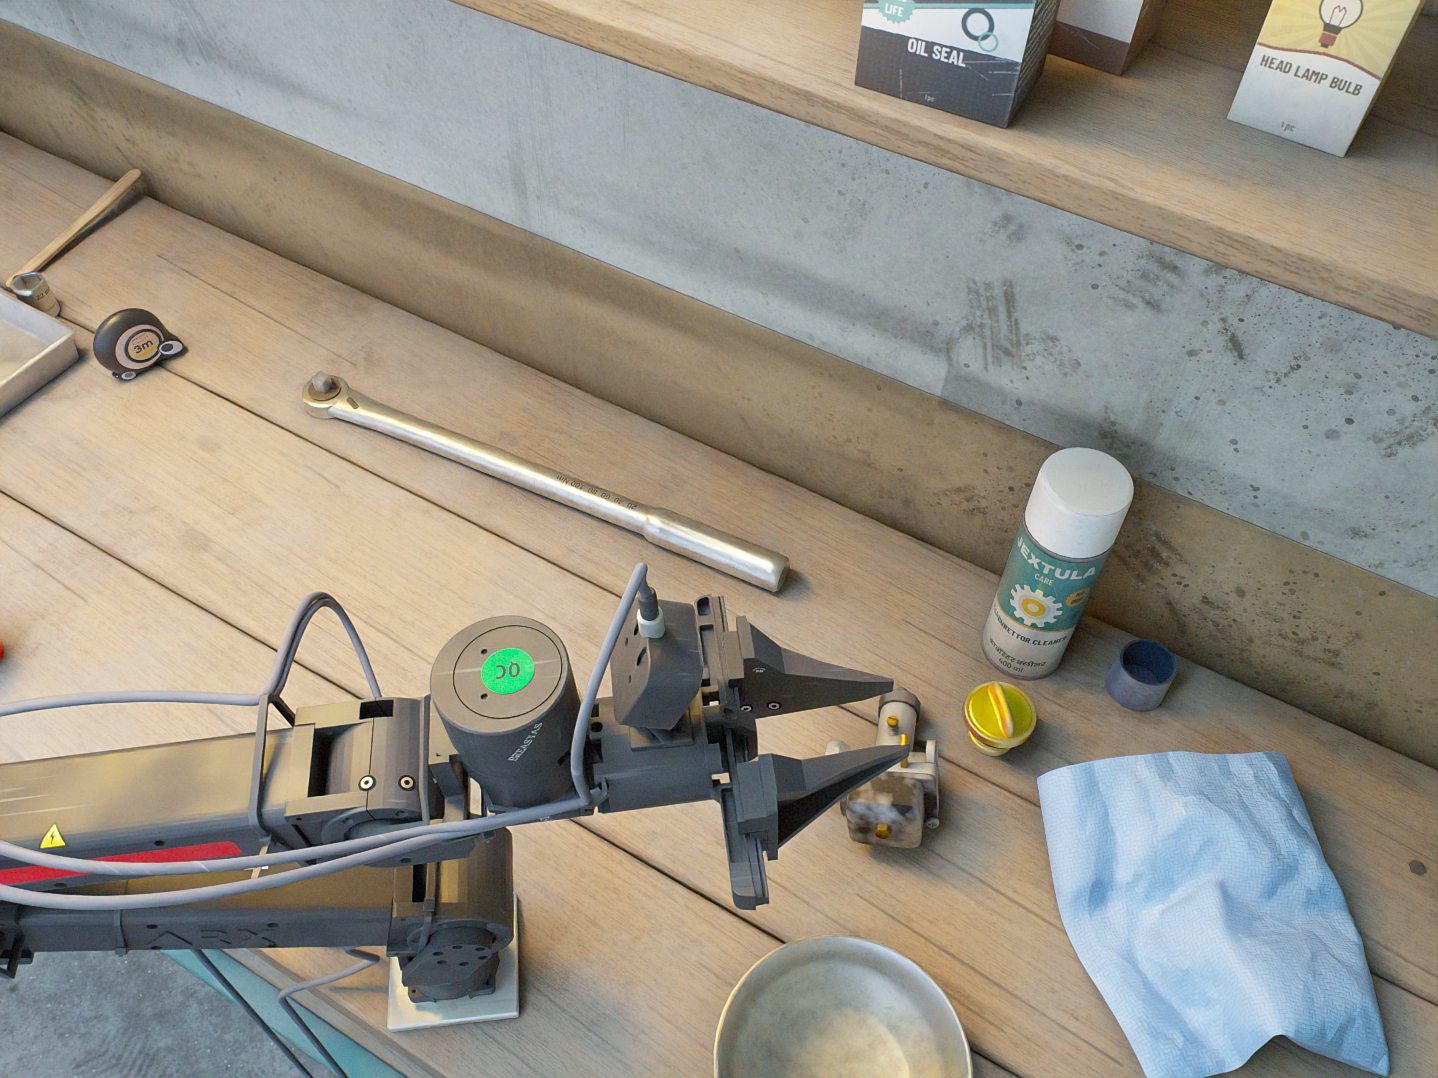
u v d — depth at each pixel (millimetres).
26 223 1261
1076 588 844
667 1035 765
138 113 1218
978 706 876
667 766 572
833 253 873
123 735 890
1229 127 511
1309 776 891
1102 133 506
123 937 639
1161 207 480
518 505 1036
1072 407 856
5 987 1603
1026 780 883
